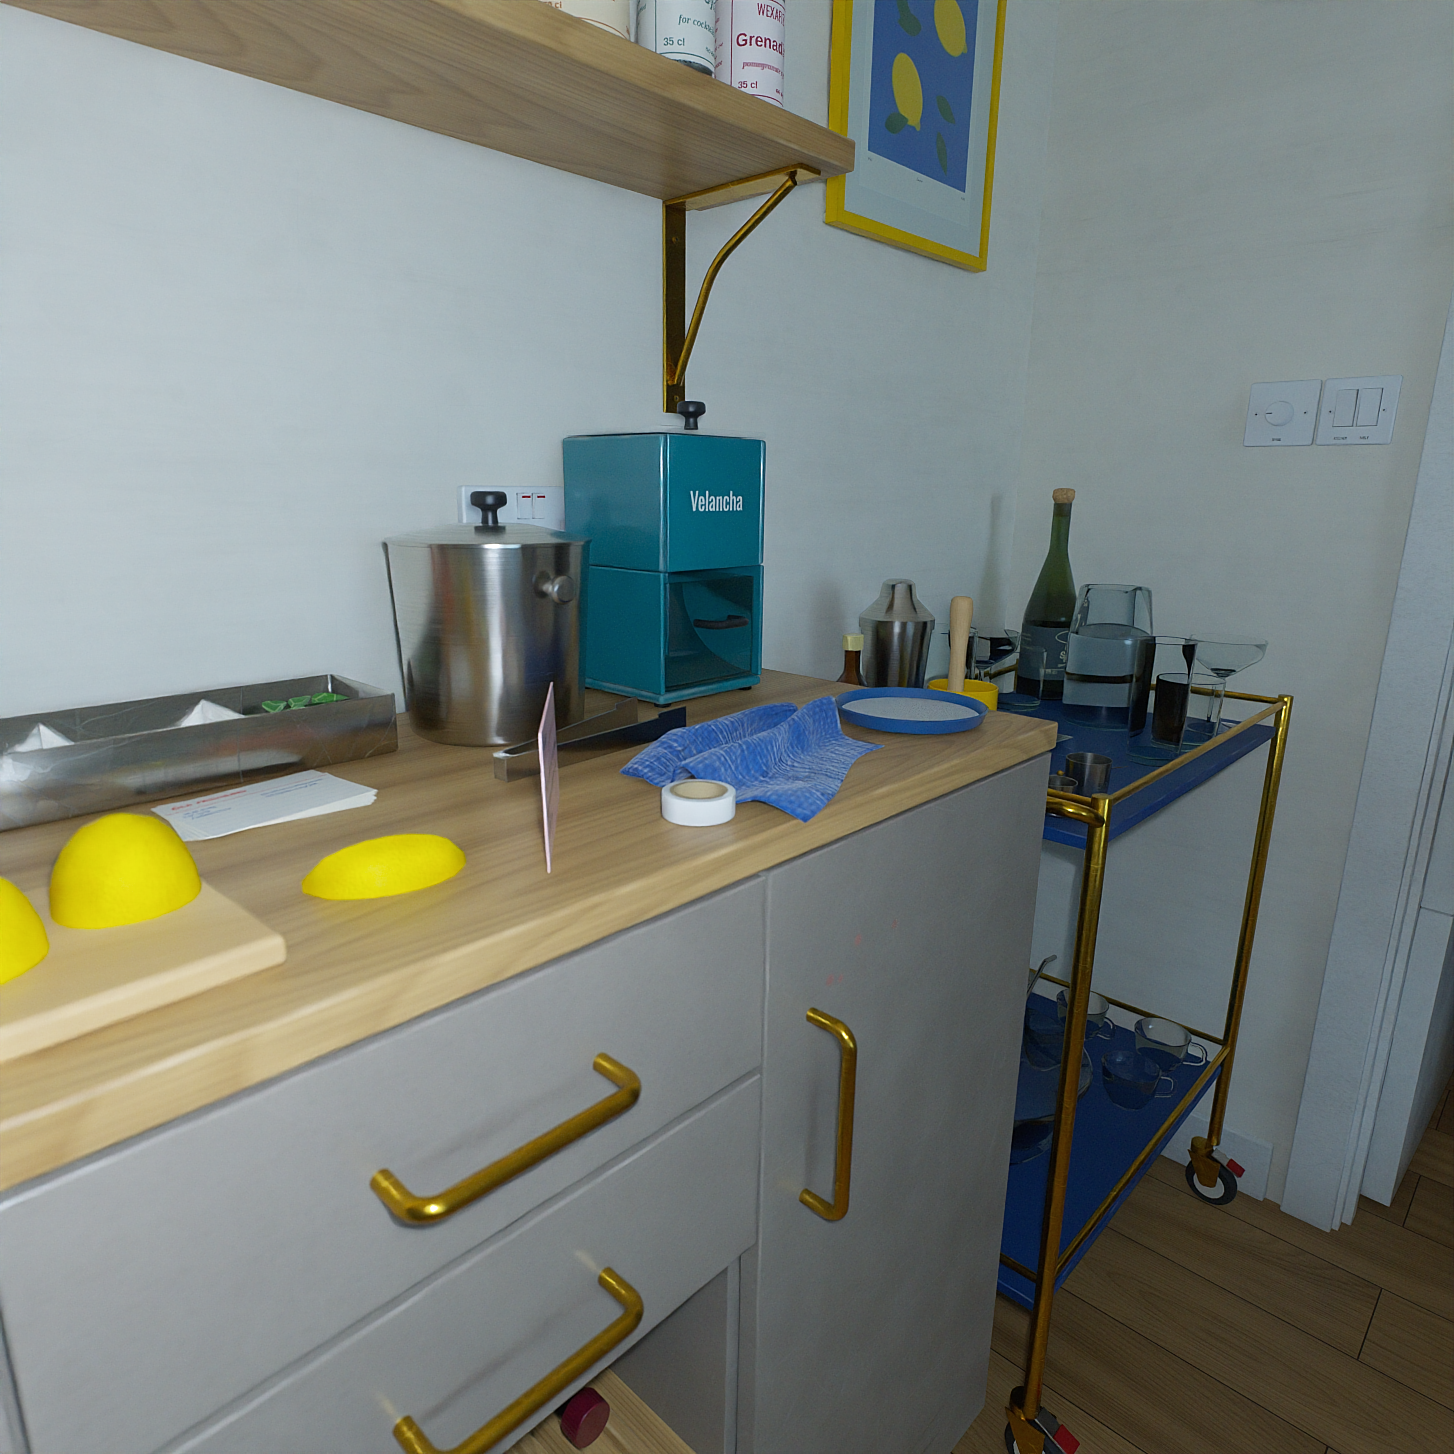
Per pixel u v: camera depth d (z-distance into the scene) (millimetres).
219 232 682
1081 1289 1340
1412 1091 1441
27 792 542
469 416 850
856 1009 664
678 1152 547
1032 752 796
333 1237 391
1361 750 1323
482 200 822
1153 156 1377
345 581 795
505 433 879
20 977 356
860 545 1311
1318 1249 1416
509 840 536
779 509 1175
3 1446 314
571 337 912
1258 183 1294
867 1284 753
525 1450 693
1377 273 1221
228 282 692
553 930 447
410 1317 428
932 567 1455
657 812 585
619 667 878
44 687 655
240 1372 372
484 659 700
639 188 921
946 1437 939
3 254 598
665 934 506
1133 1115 1346
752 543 894
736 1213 602
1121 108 1395
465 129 772
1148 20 1352
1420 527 1223
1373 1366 1227
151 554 688
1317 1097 1424
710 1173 574
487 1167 404
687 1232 568
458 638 696
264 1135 361
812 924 605
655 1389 728
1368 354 1242
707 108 729
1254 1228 1454
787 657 1239
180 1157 340
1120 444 1476
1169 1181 1551
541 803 599
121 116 629
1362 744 1321
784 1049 608
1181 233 1368
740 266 1055
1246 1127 1520
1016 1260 1091
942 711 824
